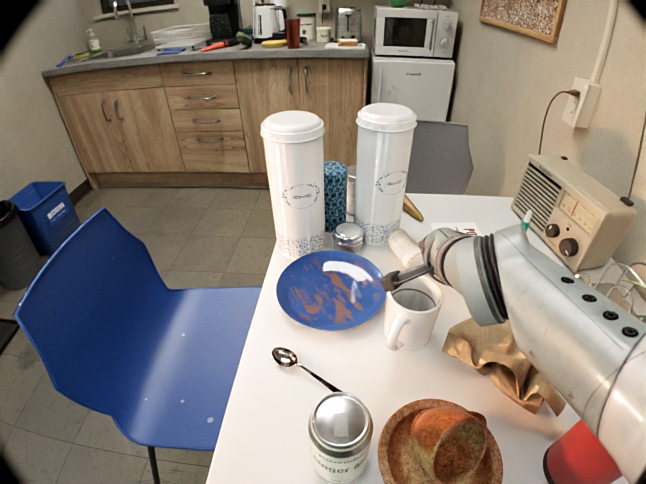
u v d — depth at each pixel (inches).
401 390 18.55
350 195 30.82
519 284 8.67
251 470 15.32
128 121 82.00
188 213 85.58
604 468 11.37
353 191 30.29
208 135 83.84
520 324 8.26
